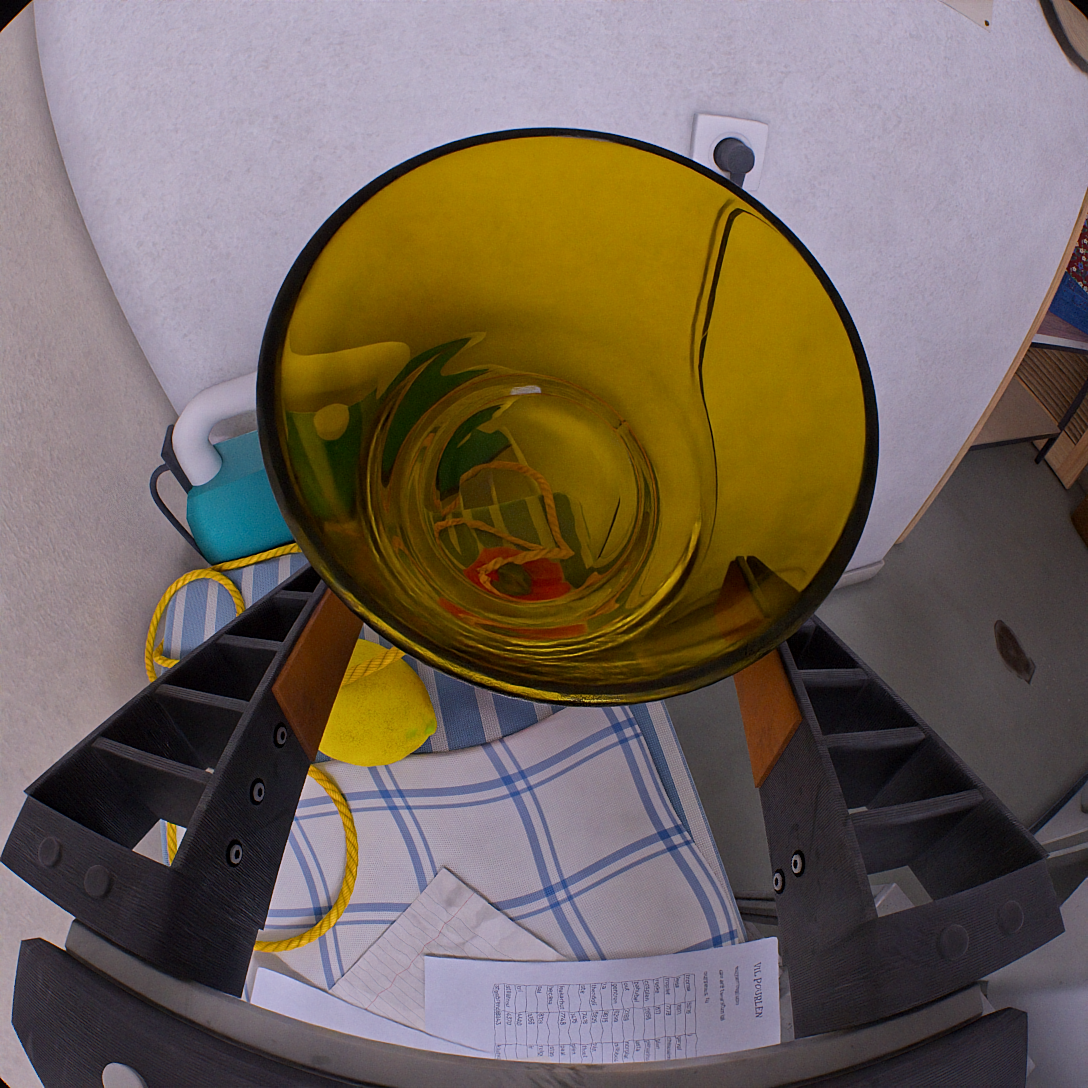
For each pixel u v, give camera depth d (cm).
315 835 28.5
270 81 26.3
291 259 40.8
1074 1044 15.7
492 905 26.4
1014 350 71.8
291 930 24.7
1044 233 48.5
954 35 24.4
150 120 24.1
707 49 31.1
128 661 34.8
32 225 21.0
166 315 40.1
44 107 16.1
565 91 33.9
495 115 34.8
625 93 34.7
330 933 24.9
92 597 31.4
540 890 27.1
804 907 5.3
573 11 27.2
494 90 32.7
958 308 61.8
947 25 23.5
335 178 35.9
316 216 38.2
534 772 31.2
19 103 12.7
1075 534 149.2
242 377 34.6
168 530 45.6
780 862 6.4
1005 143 36.1
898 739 6.0
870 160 41.4
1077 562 141.3
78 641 28.6
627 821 29.3
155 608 40.9
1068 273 122.3
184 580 38.9
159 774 5.3
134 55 18.0
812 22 27.5
